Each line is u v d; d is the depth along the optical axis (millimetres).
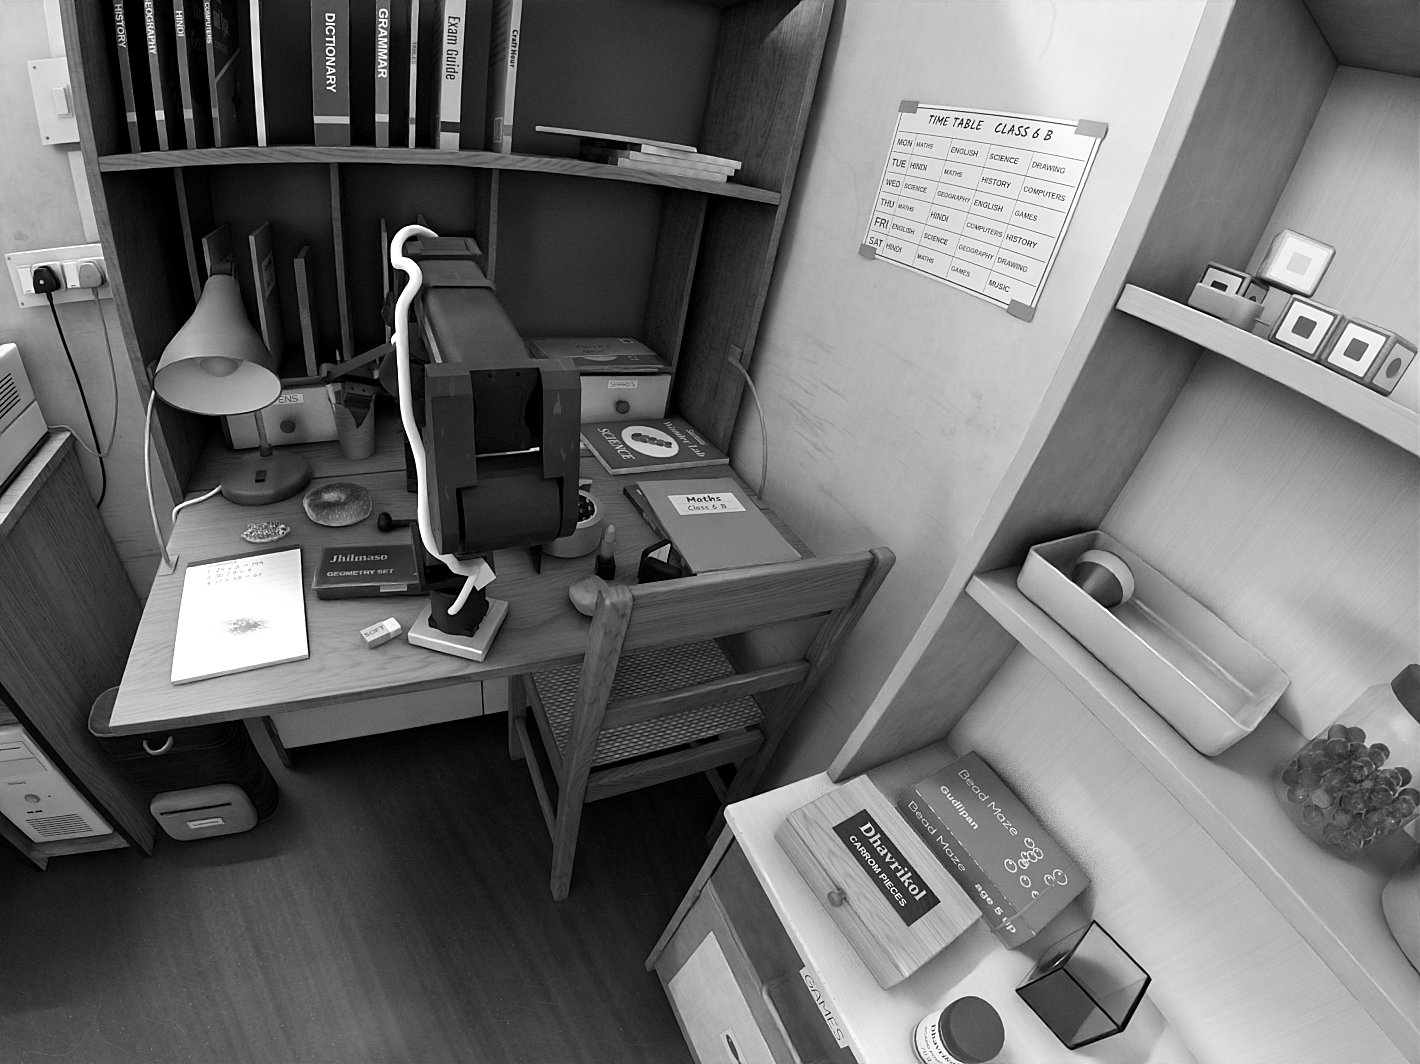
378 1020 874
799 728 1072
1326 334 245
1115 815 511
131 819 951
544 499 350
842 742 959
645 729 957
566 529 371
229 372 625
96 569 980
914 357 725
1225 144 264
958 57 558
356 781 1246
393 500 857
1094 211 472
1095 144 450
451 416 304
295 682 572
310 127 786
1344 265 286
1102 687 369
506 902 1090
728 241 989
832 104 759
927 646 515
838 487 903
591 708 689
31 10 532
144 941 877
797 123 771
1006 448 622
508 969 987
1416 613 274
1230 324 272
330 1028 846
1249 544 385
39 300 753
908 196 676
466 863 1142
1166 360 384
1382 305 270
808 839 546
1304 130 278
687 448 1099
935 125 612
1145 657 353
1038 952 504
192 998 826
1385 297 267
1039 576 427
